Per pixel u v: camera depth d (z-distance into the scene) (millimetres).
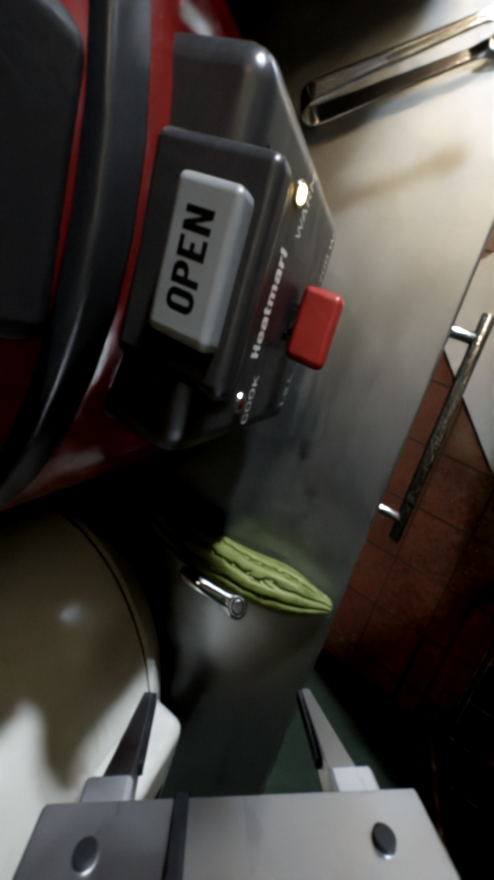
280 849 90
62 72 71
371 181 247
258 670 325
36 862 86
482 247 225
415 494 345
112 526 383
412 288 243
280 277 153
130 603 324
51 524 324
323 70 252
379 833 92
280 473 297
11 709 220
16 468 118
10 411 97
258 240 95
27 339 86
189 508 339
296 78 260
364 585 1115
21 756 216
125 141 93
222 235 90
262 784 336
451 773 968
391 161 241
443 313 237
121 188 96
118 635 299
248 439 306
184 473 337
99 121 87
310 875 85
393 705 1094
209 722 355
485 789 963
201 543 299
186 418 122
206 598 341
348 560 280
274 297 153
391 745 974
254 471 306
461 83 221
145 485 358
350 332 262
